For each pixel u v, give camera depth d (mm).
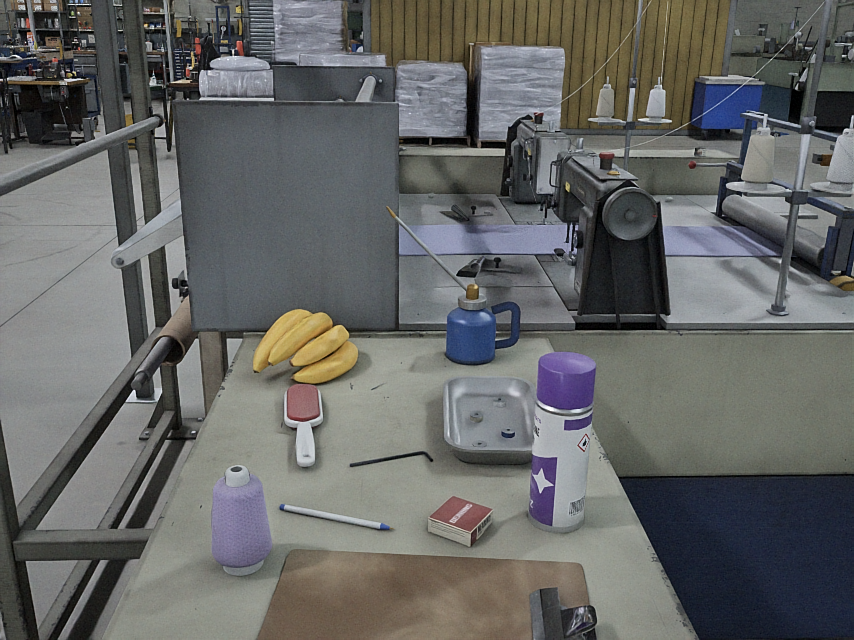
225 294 1566
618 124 2731
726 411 1689
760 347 1645
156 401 3310
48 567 2309
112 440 3012
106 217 6417
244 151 1479
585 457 930
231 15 17936
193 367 3658
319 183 1504
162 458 2893
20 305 4417
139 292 3194
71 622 2100
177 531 941
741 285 1877
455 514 946
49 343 3905
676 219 2518
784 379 1671
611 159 1739
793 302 1765
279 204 1513
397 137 1483
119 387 2438
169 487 2714
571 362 912
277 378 1350
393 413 1235
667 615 818
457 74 10183
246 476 847
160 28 17525
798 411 1697
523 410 1241
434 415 1230
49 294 4601
